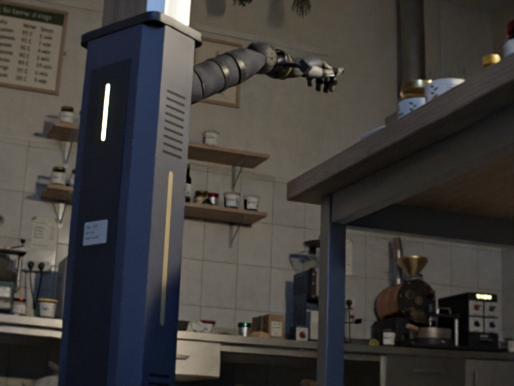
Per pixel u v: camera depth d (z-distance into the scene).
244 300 5.071
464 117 1.359
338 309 1.762
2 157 4.747
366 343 5.269
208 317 4.969
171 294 1.221
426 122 1.405
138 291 1.183
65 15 5.050
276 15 5.591
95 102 1.300
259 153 5.052
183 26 1.314
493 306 5.059
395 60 5.849
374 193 1.649
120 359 1.157
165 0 1.315
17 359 4.529
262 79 5.446
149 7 1.309
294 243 5.270
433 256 5.606
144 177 1.224
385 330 4.721
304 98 5.524
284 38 5.572
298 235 5.292
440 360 4.766
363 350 4.582
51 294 4.677
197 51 5.318
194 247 5.035
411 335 4.910
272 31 5.552
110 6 1.361
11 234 4.671
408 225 1.873
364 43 5.788
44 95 4.915
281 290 5.170
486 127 1.346
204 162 5.178
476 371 4.792
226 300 5.032
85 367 1.185
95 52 1.331
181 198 1.264
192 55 1.325
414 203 1.869
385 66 5.807
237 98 5.333
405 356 4.693
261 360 4.988
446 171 1.434
